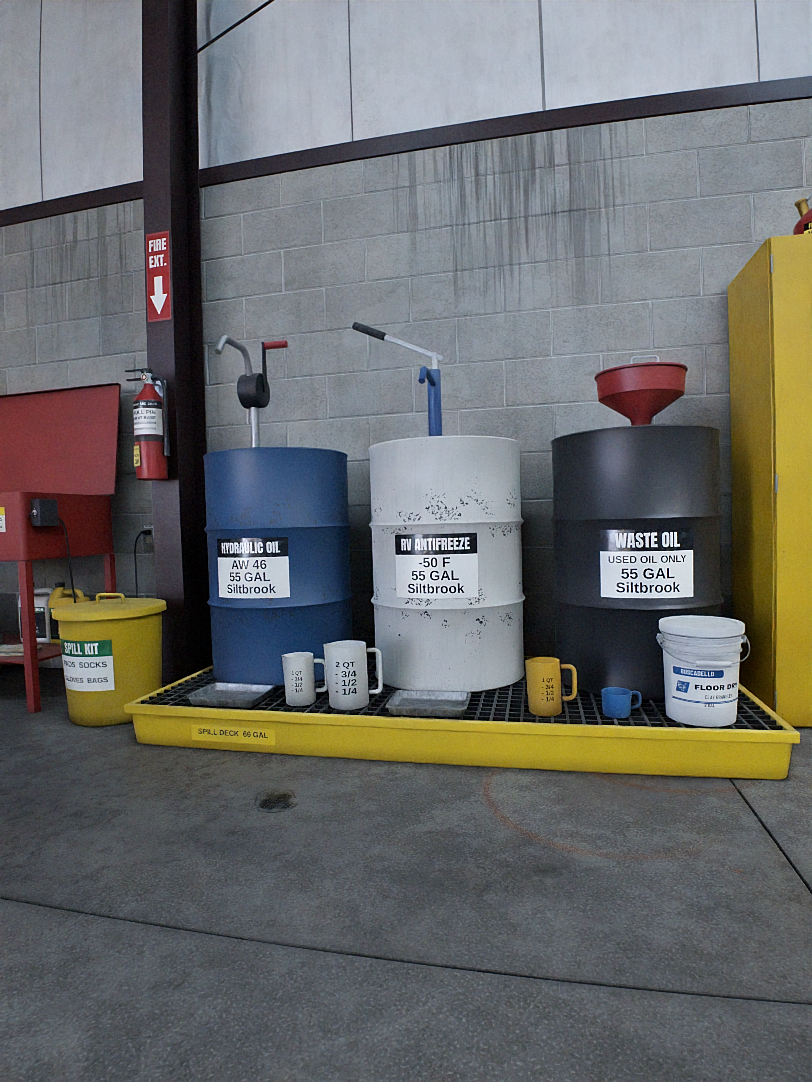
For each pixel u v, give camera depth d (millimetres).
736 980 903
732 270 2375
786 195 2317
